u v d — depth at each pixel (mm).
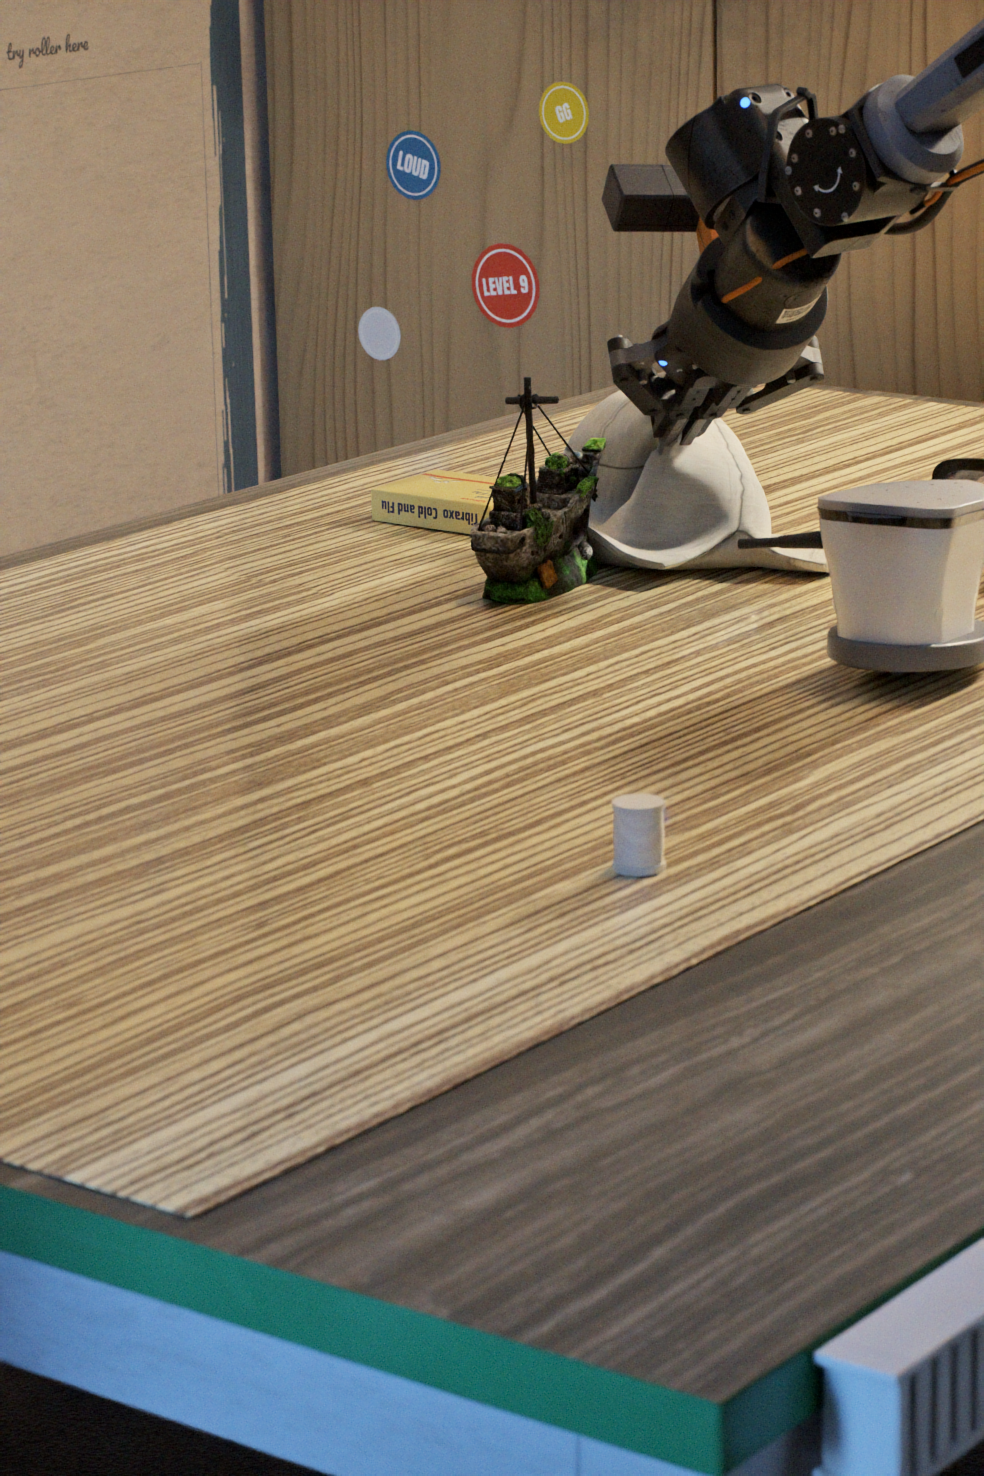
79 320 2925
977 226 2672
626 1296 1173
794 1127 1306
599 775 1723
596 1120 1316
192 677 1907
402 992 1444
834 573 1840
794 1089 1341
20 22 2823
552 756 1754
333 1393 1211
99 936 1516
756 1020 1410
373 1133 1308
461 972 1465
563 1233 1221
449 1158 1285
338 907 1546
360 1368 1201
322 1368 1212
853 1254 1200
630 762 1742
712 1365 1124
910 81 1845
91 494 2966
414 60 2940
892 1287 1178
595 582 2088
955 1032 1393
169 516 2281
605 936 1503
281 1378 1224
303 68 3009
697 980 1454
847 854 1601
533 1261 1200
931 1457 1155
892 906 1536
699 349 1997
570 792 1697
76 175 2898
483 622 2005
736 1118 1315
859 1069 1358
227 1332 1235
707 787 1701
